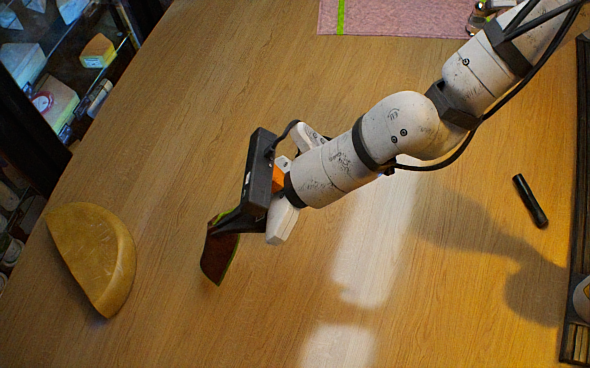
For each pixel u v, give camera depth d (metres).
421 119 0.508
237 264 0.960
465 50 0.494
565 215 0.977
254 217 0.692
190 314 0.916
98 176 1.072
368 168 0.565
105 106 1.170
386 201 1.010
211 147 1.092
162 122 1.133
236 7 1.313
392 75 1.167
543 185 1.012
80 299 0.935
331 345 0.880
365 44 1.220
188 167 1.070
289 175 0.645
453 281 0.925
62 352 0.883
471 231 0.971
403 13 1.266
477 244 0.958
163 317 0.914
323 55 1.207
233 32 1.264
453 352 0.862
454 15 1.259
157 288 0.942
